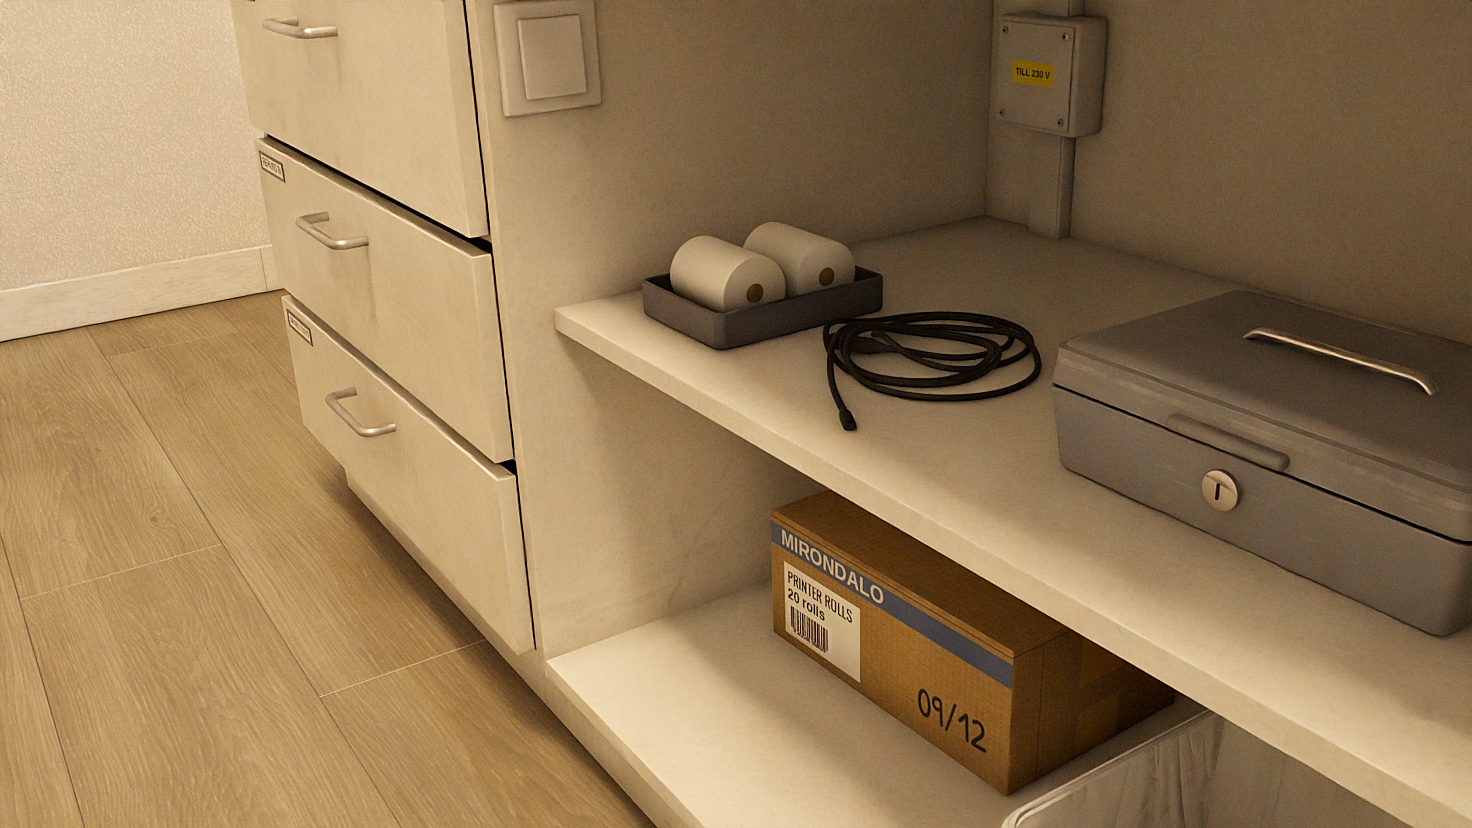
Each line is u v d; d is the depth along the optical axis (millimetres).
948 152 1286
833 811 1000
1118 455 731
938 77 1250
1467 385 660
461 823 1165
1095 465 750
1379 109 962
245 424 2043
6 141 2377
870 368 943
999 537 702
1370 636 603
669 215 1133
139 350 2388
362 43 1168
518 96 1016
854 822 988
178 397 2161
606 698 1147
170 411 2105
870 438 829
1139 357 714
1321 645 597
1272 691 566
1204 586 648
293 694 1359
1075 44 1139
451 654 1419
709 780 1039
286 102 1431
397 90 1120
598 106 1065
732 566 1295
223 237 2635
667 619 1264
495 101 1016
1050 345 974
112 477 1876
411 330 1247
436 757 1254
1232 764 798
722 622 1256
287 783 1225
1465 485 568
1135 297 1072
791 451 832
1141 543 691
